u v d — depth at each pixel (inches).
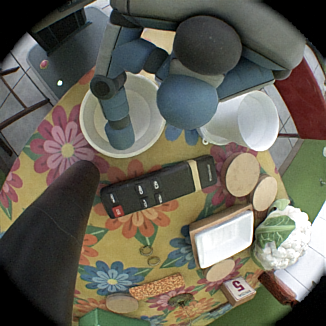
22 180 8.41
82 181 6.25
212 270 12.67
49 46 19.19
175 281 12.31
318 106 13.28
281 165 51.95
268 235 11.10
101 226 10.37
